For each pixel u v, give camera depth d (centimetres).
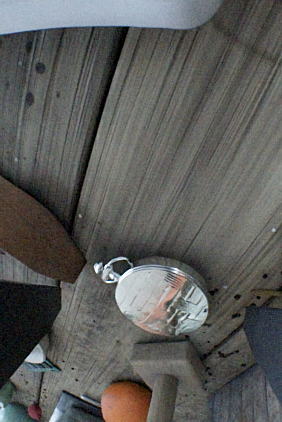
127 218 11.6
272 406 11.5
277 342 7.5
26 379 30.1
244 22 6.7
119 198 11.2
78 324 17.5
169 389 14.1
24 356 8.0
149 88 8.6
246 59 7.3
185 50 7.6
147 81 8.5
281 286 11.7
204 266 11.9
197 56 7.6
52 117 10.0
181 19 5.1
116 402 18.2
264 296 11.9
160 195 10.6
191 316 11.7
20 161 11.5
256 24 6.6
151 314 12.2
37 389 31.3
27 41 8.6
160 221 11.2
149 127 9.3
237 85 7.8
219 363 15.9
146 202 10.9
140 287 11.5
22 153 11.3
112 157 10.3
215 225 10.6
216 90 8.0
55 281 15.6
